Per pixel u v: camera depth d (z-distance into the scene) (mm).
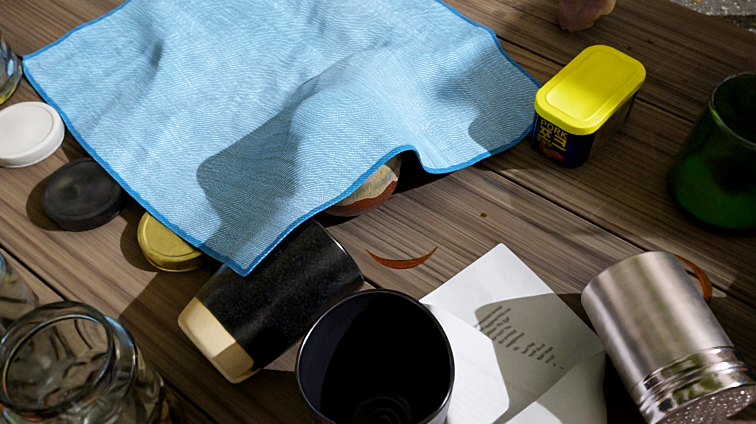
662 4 679
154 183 555
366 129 490
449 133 571
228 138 593
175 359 479
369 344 427
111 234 542
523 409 449
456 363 455
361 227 538
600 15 629
